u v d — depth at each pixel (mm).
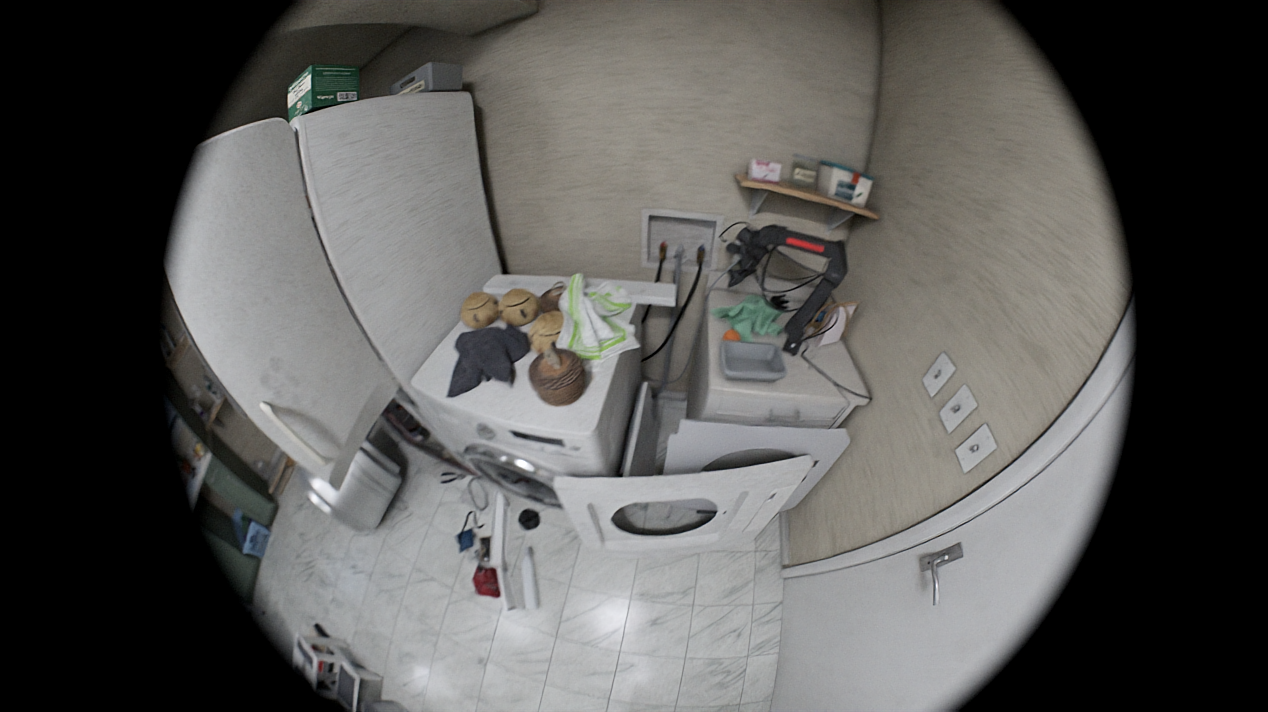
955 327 414
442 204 766
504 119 869
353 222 428
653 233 1255
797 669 431
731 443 872
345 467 380
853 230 937
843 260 703
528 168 1023
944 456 378
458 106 648
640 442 1183
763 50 583
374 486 845
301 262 275
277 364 207
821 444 831
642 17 557
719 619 819
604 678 563
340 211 373
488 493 1281
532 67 711
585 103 823
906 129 477
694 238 1240
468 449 804
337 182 330
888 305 721
